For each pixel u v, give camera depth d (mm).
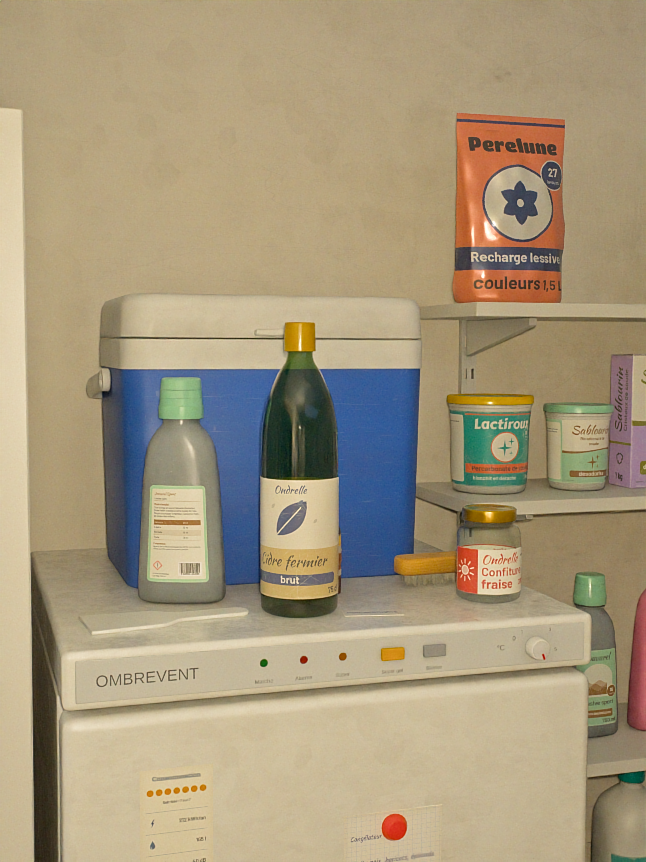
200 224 1660
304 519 1168
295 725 1118
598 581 1721
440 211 1769
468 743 1176
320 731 1126
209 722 1092
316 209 1710
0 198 1058
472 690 1175
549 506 1579
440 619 1180
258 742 1108
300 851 1129
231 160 1666
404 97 1738
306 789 1126
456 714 1169
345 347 1354
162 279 1649
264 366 1327
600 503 1602
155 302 1287
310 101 1695
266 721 1109
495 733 1184
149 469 1236
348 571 1383
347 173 1720
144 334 1285
